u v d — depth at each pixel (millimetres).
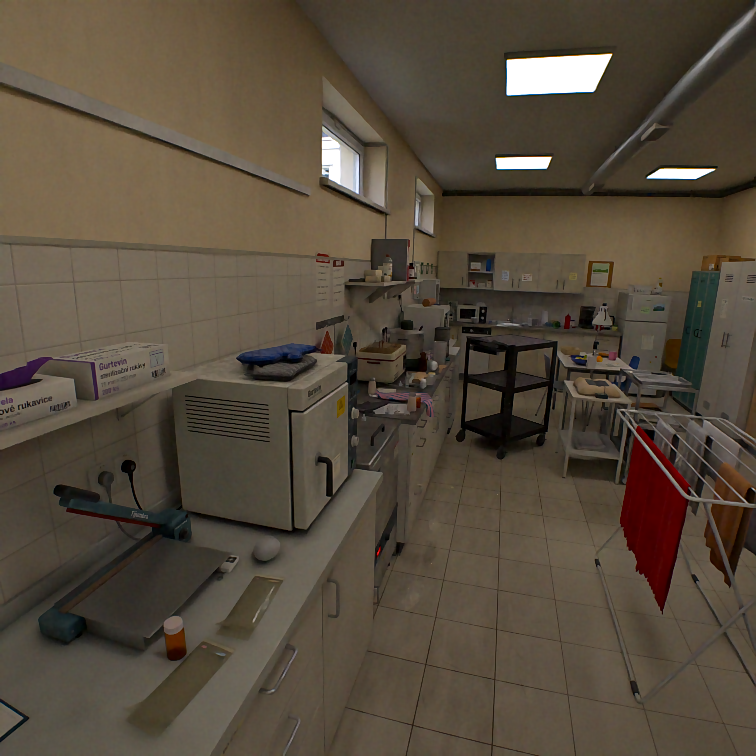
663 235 6464
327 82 2504
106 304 1203
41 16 938
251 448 1332
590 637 2124
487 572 2605
